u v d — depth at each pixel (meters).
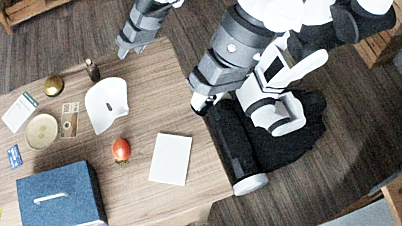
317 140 1.846
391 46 1.903
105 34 2.264
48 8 2.303
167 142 0.916
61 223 0.716
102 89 0.957
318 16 0.724
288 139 1.668
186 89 1.017
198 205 0.839
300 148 1.641
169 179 0.862
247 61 0.476
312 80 2.063
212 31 2.266
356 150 1.807
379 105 1.970
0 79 2.084
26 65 2.141
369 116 1.927
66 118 0.964
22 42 2.264
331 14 0.679
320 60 1.032
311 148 1.697
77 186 0.768
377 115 1.931
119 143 0.853
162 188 0.861
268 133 1.686
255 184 1.531
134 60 1.076
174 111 0.978
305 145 1.649
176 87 1.021
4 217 0.793
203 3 2.420
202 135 0.939
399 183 0.797
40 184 0.765
